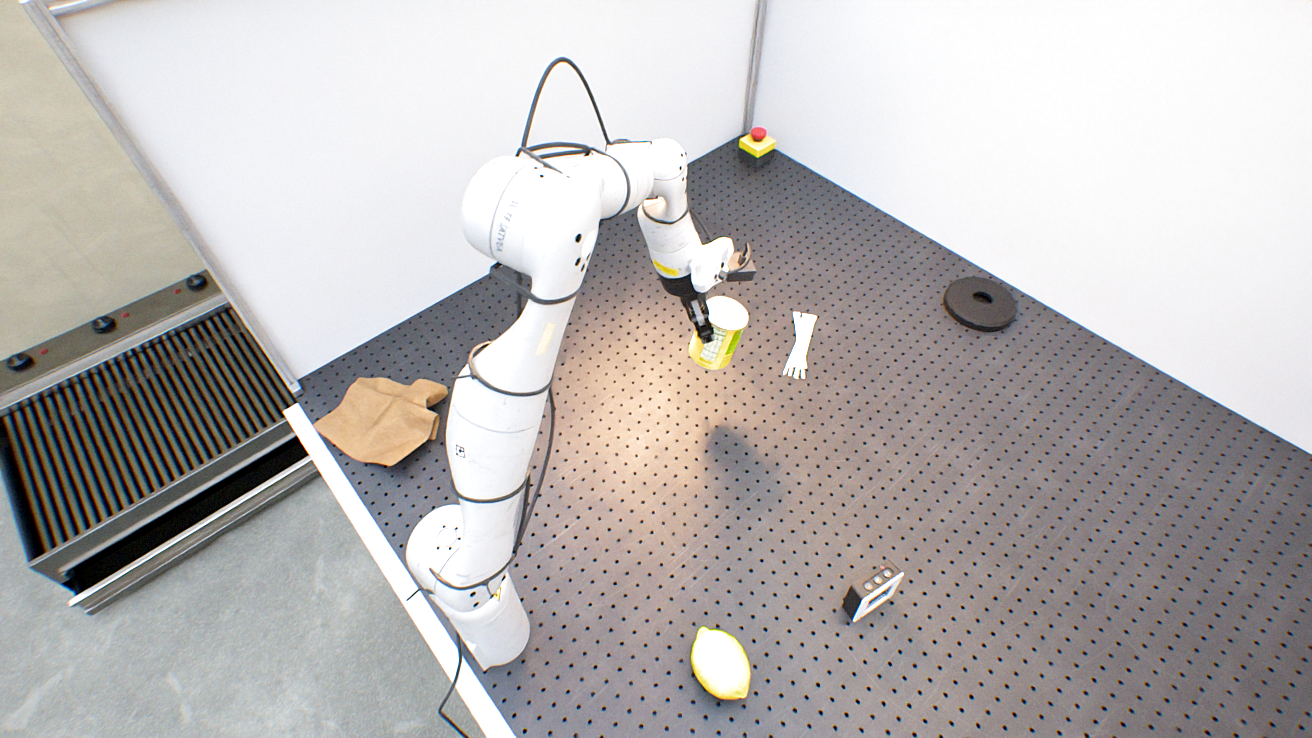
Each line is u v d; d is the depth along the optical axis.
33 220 2.241
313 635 1.864
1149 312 1.269
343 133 1.096
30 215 2.227
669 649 1.002
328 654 1.832
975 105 1.321
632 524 1.118
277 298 1.188
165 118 0.919
